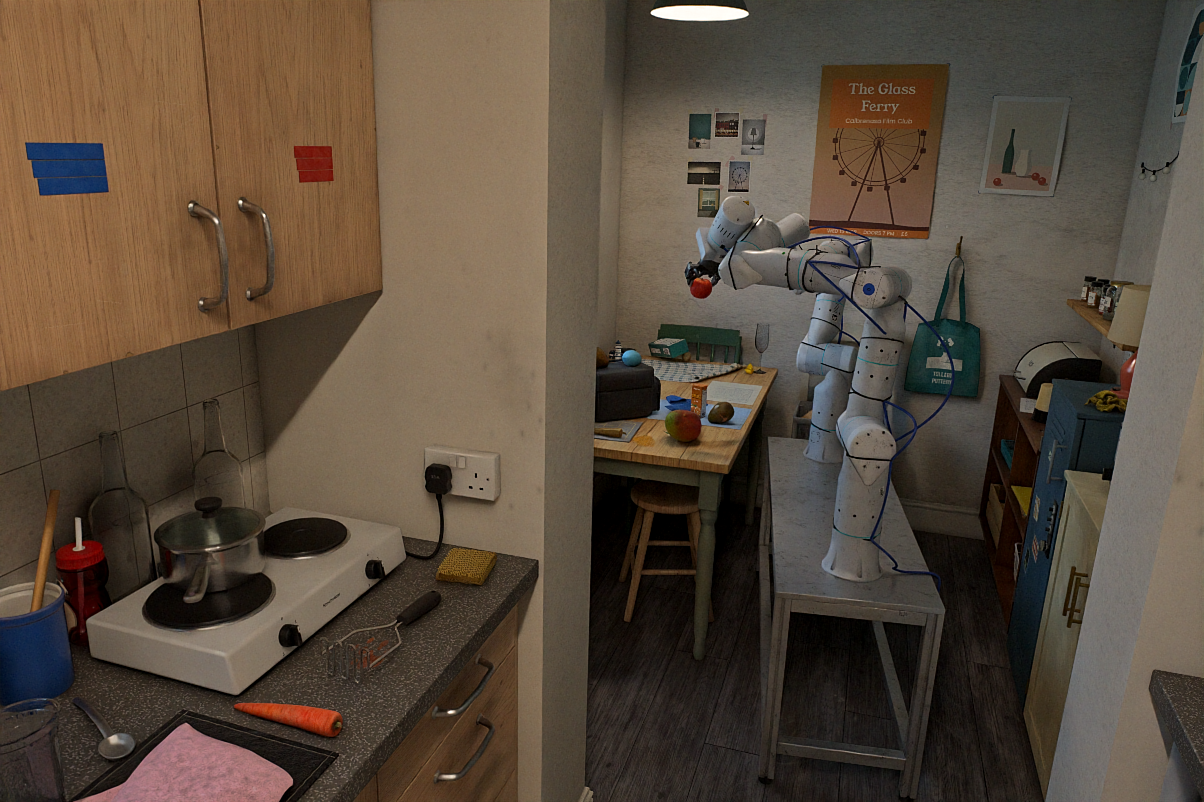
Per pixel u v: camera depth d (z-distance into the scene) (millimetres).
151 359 1494
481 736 1600
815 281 2236
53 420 1325
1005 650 3081
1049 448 2655
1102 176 3462
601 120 1710
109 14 992
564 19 1464
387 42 1497
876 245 3790
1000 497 3821
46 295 956
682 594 3406
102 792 1028
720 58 3788
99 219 1010
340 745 1146
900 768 2315
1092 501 2166
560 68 1472
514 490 1650
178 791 976
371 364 1676
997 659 3025
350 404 1715
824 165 3765
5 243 904
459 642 1390
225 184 1197
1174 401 1327
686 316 4134
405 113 1520
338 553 1512
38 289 946
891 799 2355
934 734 2624
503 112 1466
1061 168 3499
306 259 1385
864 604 2204
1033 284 3639
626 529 3923
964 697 2808
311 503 1810
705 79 3830
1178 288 1366
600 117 1702
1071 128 3452
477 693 1442
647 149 3987
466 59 1462
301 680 1281
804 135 3764
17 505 1283
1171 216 1439
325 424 1746
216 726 1169
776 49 3710
